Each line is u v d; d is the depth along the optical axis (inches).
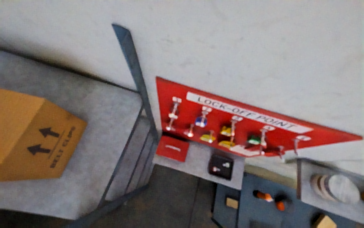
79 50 20.16
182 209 74.73
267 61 13.65
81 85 24.95
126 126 23.84
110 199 32.24
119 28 14.53
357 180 33.32
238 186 43.91
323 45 11.55
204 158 45.02
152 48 15.94
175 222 73.16
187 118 29.59
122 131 23.58
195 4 11.08
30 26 18.93
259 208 48.58
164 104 26.52
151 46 15.74
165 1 11.50
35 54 24.49
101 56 19.89
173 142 41.76
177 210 74.43
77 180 21.41
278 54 12.84
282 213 48.93
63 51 21.48
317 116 19.06
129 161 34.38
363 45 11.15
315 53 12.16
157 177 77.30
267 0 9.91
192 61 15.96
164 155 40.62
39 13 16.65
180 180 77.93
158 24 13.28
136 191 46.12
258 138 26.20
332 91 15.10
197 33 12.95
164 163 43.59
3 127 15.08
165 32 13.76
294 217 49.01
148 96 26.67
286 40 11.72
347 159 27.87
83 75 26.31
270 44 12.24
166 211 73.91
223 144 35.28
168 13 12.19
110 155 22.53
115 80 24.69
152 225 72.08
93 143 22.77
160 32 13.92
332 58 12.27
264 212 48.45
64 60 23.58
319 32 10.87
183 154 41.15
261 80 15.85
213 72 16.58
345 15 9.89
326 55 12.14
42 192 20.83
